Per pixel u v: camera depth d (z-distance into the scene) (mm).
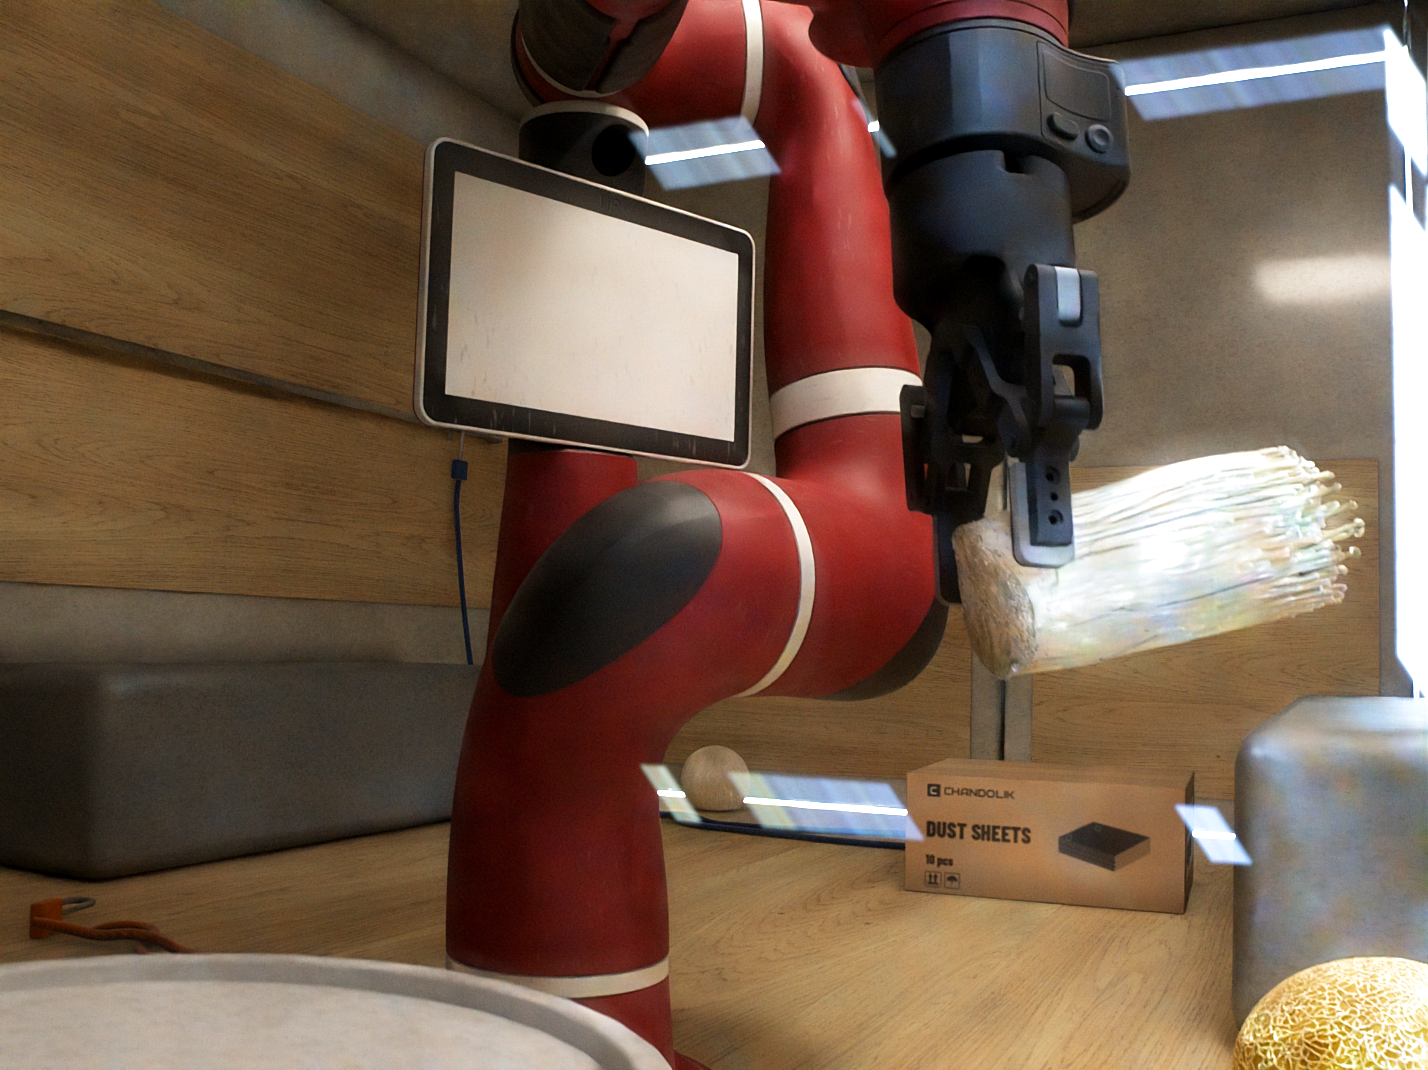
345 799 1843
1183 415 2169
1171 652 2147
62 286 1722
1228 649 2109
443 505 2451
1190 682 2131
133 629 1830
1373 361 2048
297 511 2112
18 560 1663
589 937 756
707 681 750
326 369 2173
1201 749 2116
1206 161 2179
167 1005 329
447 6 2181
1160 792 1494
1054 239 525
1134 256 2220
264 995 342
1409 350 2030
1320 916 930
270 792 1715
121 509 1806
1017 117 528
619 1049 303
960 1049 968
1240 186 2153
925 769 1648
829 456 873
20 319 1626
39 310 1691
